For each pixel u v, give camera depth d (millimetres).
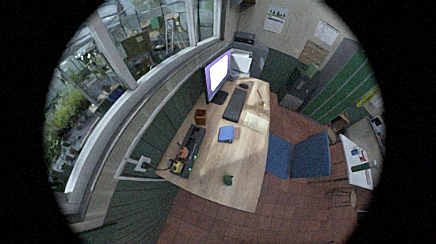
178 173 496
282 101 1761
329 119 1402
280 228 835
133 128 322
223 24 694
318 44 764
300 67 1278
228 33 883
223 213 991
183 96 615
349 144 653
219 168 574
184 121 731
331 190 973
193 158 544
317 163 511
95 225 142
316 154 559
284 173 801
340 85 801
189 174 545
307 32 724
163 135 547
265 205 1018
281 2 542
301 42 911
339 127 1482
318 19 463
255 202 474
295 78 1310
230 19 735
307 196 1006
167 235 806
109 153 233
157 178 592
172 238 793
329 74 881
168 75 433
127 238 301
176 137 666
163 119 501
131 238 335
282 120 1681
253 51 1150
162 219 805
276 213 949
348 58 455
